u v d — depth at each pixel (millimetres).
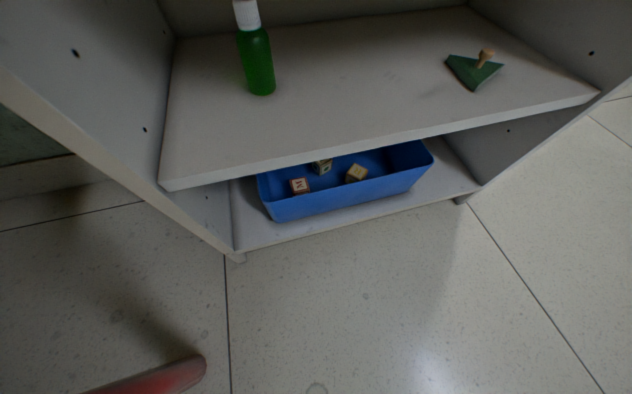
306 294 416
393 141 230
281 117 231
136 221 493
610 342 379
